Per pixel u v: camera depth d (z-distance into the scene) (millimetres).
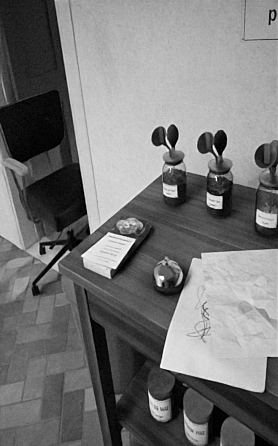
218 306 772
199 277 854
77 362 1824
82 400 1650
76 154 2892
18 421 1609
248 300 773
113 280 888
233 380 632
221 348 684
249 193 1139
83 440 1503
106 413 1191
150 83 1336
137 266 920
